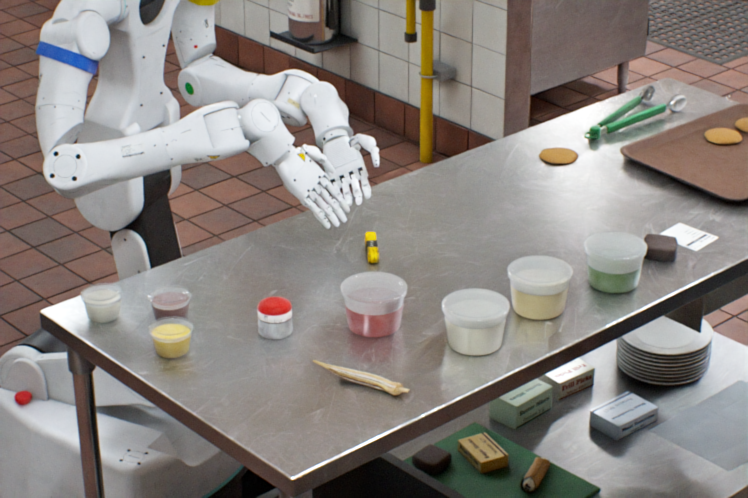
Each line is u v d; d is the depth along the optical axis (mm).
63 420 3978
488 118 6000
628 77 6883
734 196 3783
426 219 3696
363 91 6450
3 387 4098
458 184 3849
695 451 4039
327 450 2925
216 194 5941
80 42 3381
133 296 3399
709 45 7191
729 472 3962
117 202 3742
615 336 3319
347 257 3543
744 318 5174
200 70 3895
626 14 6526
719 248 3574
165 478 3861
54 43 3409
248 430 2979
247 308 3357
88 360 3367
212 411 3032
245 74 3830
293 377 3132
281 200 5905
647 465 3991
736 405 4215
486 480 3922
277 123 3433
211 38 3892
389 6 6207
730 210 3731
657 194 3802
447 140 6183
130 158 3372
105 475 3852
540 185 3843
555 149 3985
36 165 6158
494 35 5853
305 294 3406
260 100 3425
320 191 3508
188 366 3166
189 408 3040
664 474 3958
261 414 3024
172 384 3111
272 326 3236
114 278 5408
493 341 3191
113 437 3917
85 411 3419
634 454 4032
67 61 3385
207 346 3230
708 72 6935
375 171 6102
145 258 3818
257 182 6024
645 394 4264
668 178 3875
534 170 3913
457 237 3621
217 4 6983
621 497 3880
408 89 6270
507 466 3971
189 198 5914
